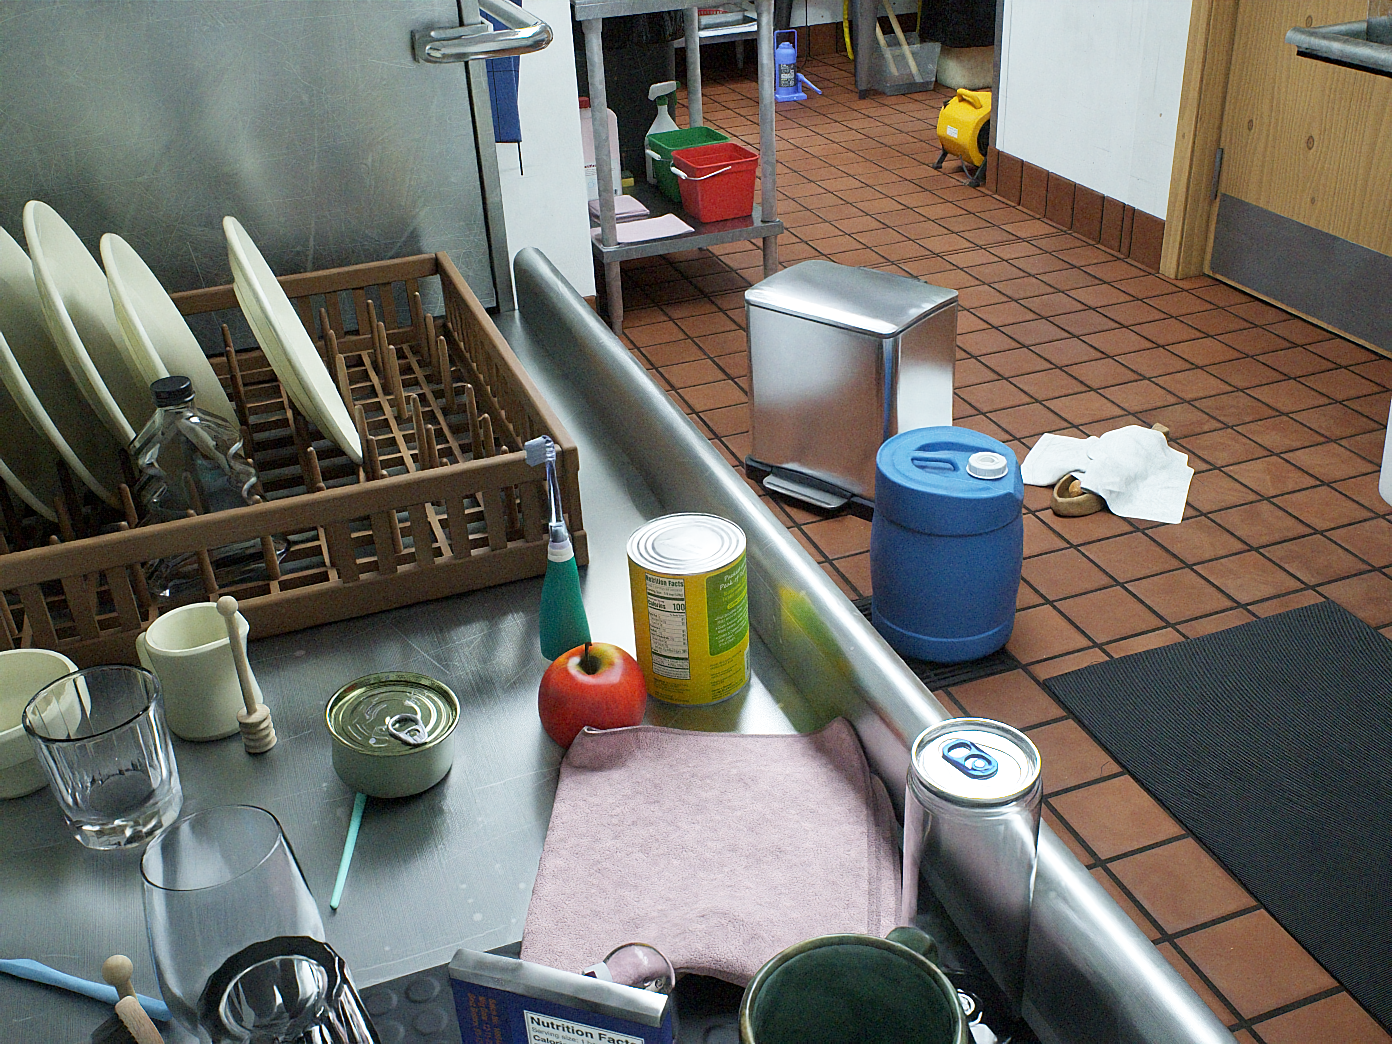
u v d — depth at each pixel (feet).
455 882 2.510
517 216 11.441
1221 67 12.087
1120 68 13.141
